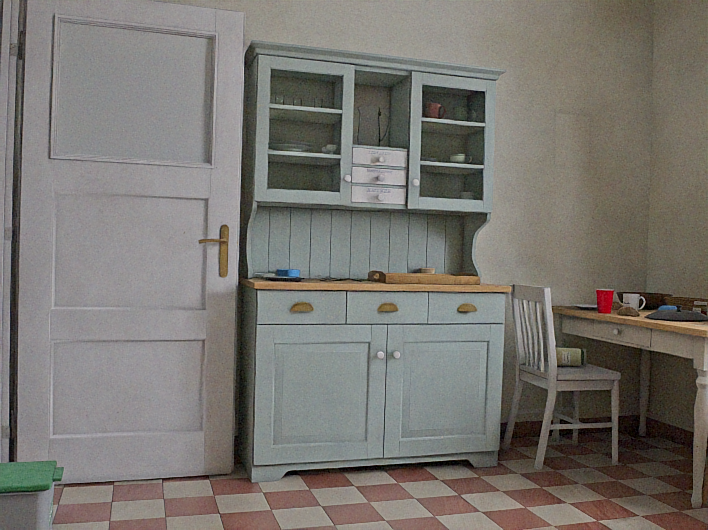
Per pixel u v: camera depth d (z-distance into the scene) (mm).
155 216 2993
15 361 2841
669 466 3409
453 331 3257
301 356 3050
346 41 3564
